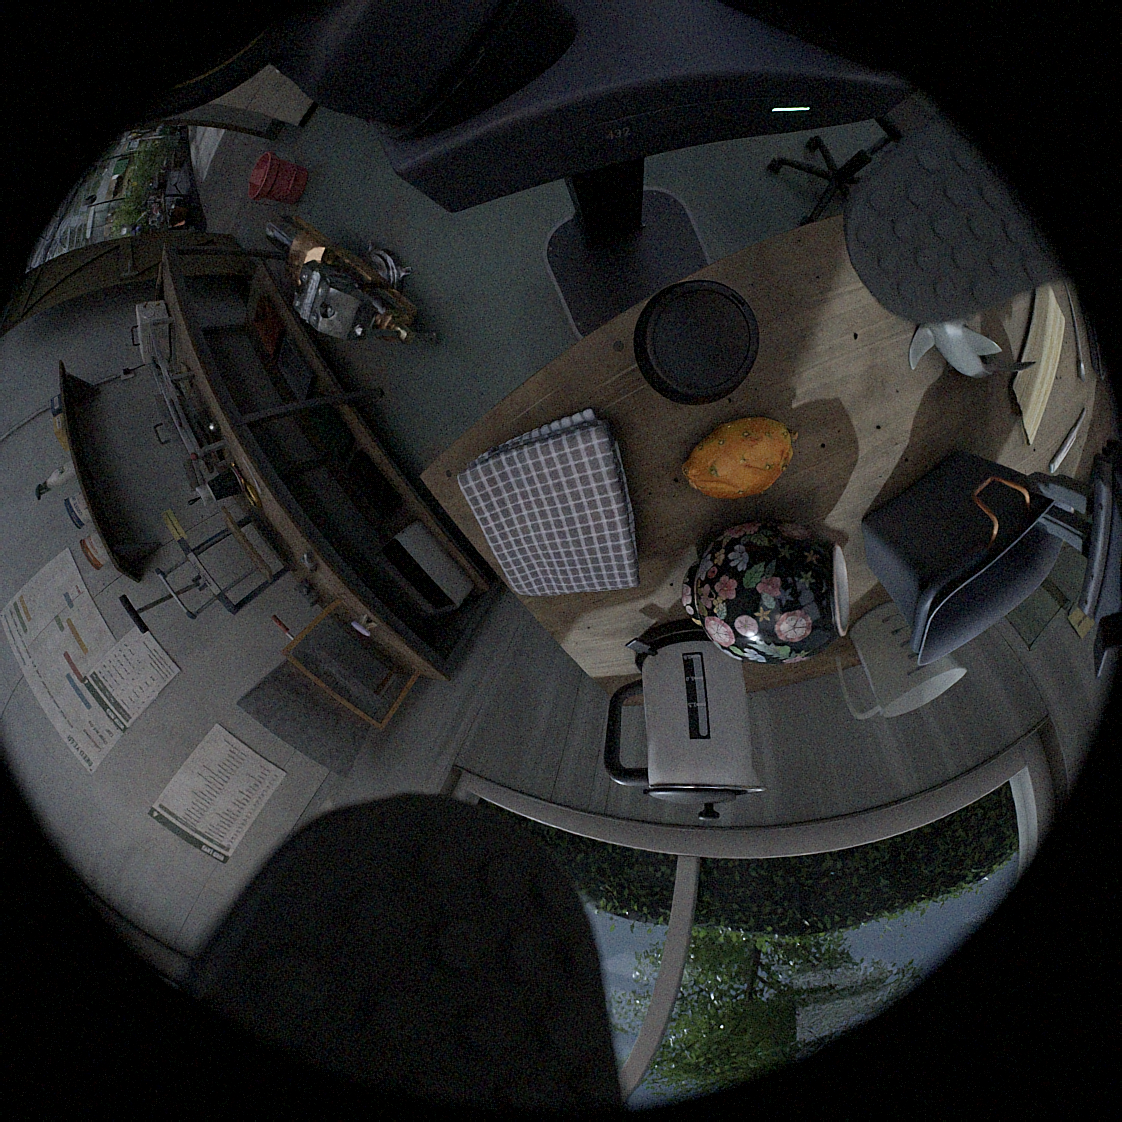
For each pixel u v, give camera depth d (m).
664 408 0.197
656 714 0.262
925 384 0.082
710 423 0.191
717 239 0.487
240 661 0.707
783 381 0.148
